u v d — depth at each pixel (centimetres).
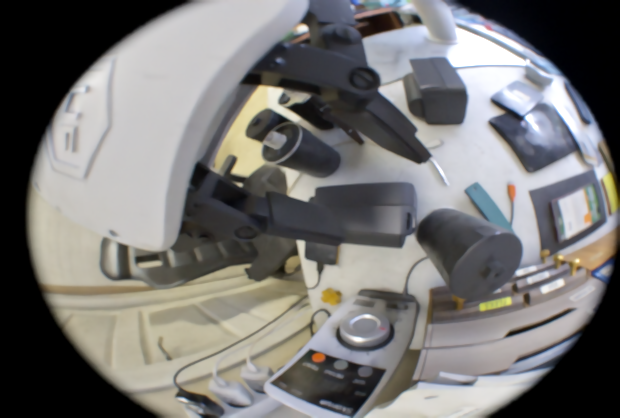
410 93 16.8
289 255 46.1
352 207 17.6
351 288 27.4
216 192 6.7
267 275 50.9
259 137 24.5
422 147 5.2
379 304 21.5
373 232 16.3
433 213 17.4
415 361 15.7
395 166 24.5
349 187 17.7
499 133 14.2
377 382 7.7
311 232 7.1
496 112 13.7
